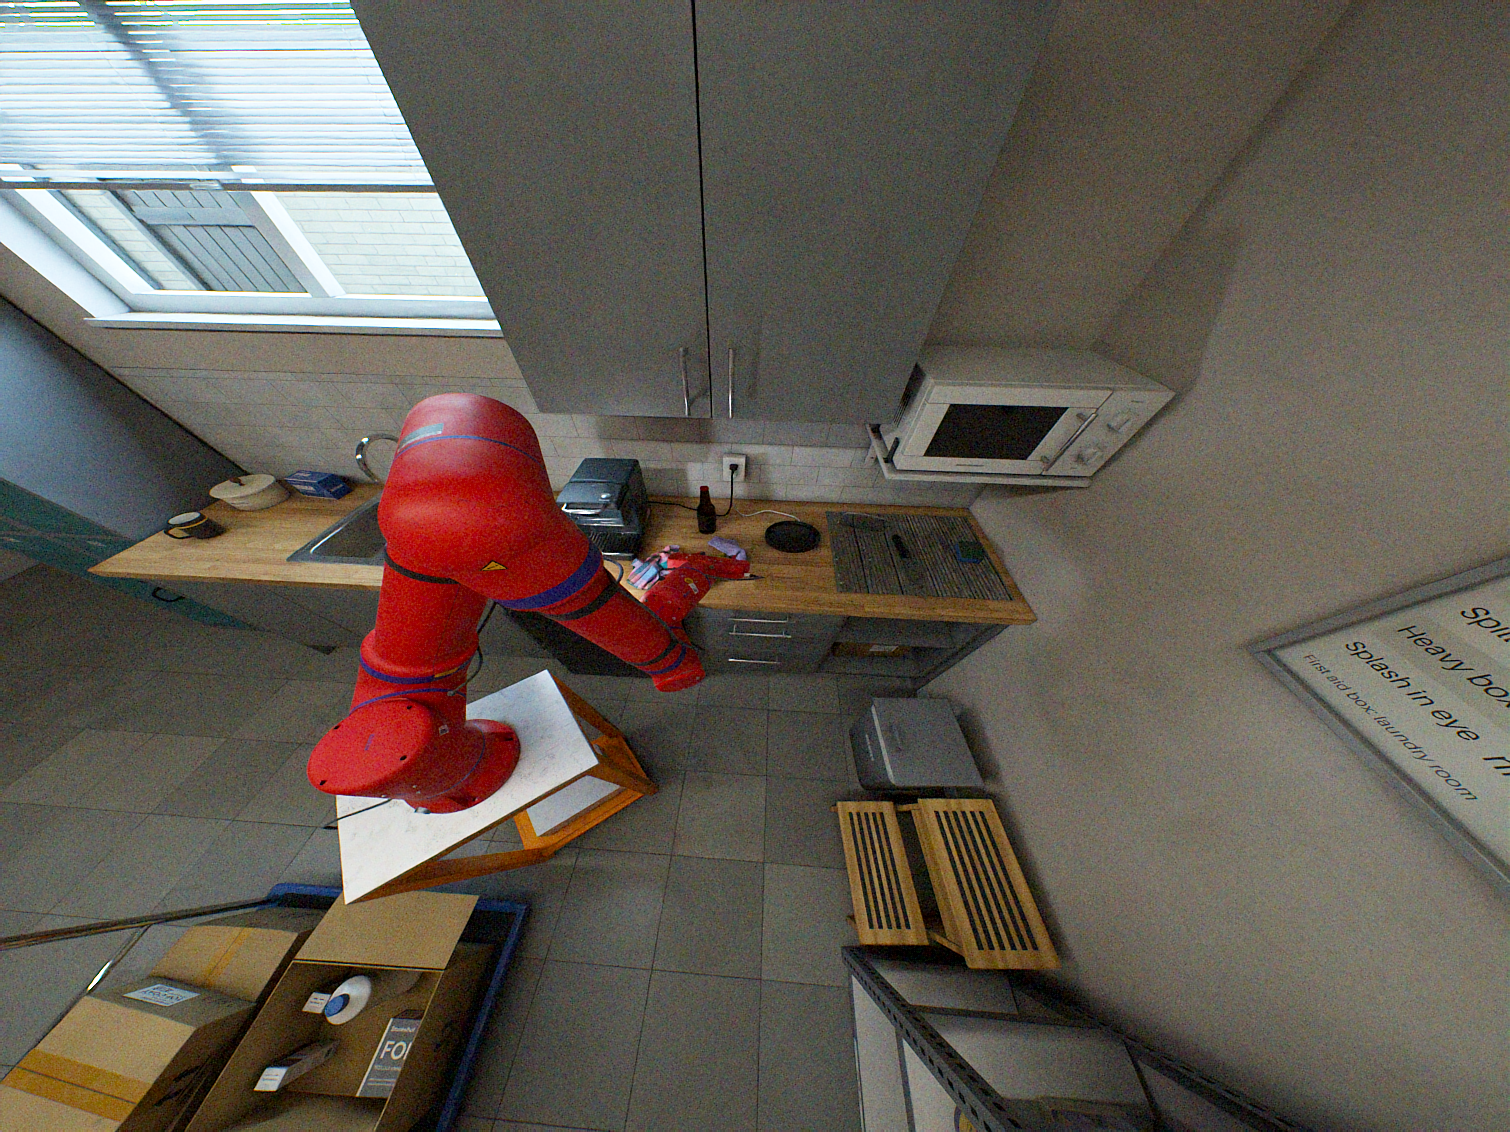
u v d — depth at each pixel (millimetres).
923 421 838
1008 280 892
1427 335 488
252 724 1670
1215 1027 638
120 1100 689
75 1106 684
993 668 1281
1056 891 966
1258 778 611
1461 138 475
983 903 952
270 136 802
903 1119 909
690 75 498
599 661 1639
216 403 1313
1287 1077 554
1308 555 577
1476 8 472
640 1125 951
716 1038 1051
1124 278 876
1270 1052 573
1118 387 771
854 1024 1022
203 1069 772
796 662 1601
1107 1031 759
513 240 655
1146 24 606
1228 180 721
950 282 903
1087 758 911
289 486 1581
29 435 1115
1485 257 453
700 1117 960
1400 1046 465
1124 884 803
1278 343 631
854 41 469
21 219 979
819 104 511
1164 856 734
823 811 1446
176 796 1467
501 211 624
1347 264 562
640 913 1235
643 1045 1042
